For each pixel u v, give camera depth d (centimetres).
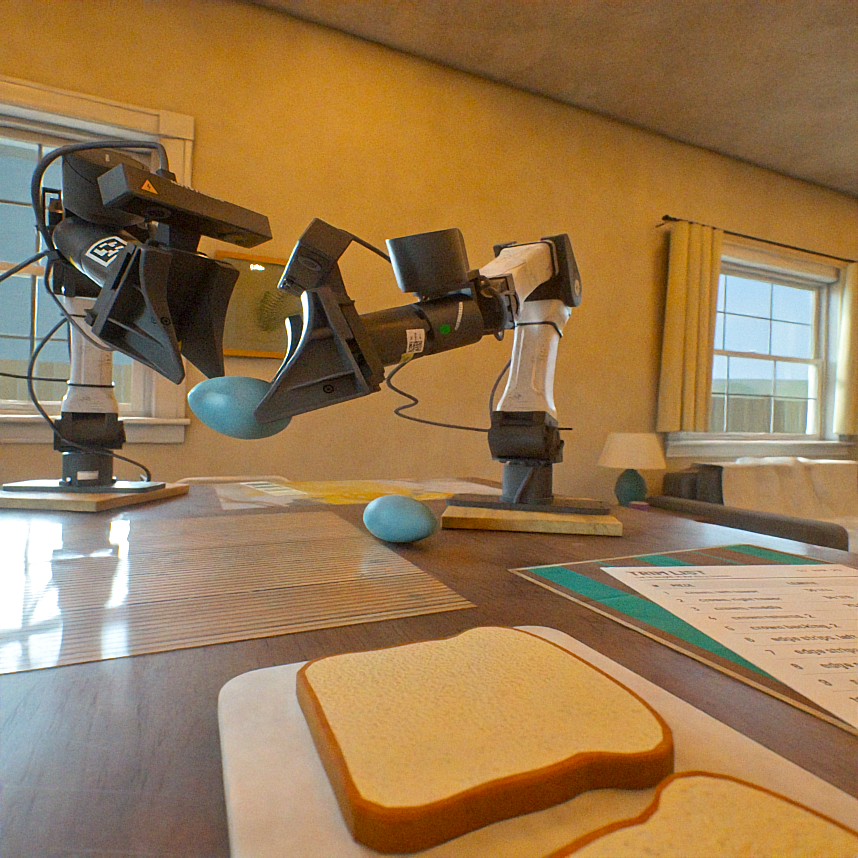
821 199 347.9
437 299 43.5
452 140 238.3
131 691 22.8
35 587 36.3
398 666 21.5
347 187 219.0
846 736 20.4
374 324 40.3
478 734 16.9
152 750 18.7
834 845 12.6
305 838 13.8
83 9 180.9
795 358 352.2
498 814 14.4
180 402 192.7
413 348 41.8
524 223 254.4
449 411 239.4
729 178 312.1
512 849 13.6
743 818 13.4
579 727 17.4
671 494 275.7
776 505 261.0
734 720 21.3
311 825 14.3
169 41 191.6
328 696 19.1
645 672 25.4
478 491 92.9
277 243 207.9
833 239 353.8
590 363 271.8
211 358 42.7
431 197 234.5
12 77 171.7
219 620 30.9
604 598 36.0
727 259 317.7
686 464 300.7
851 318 341.1
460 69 239.3
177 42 192.7
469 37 219.5
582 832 14.2
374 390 40.9
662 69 237.1
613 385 278.2
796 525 205.9
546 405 63.4
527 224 255.1
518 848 13.6
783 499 270.4
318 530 57.0
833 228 353.6
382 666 21.5
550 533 57.8
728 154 309.5
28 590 35.6
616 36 217.5
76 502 66.1
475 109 242.8
